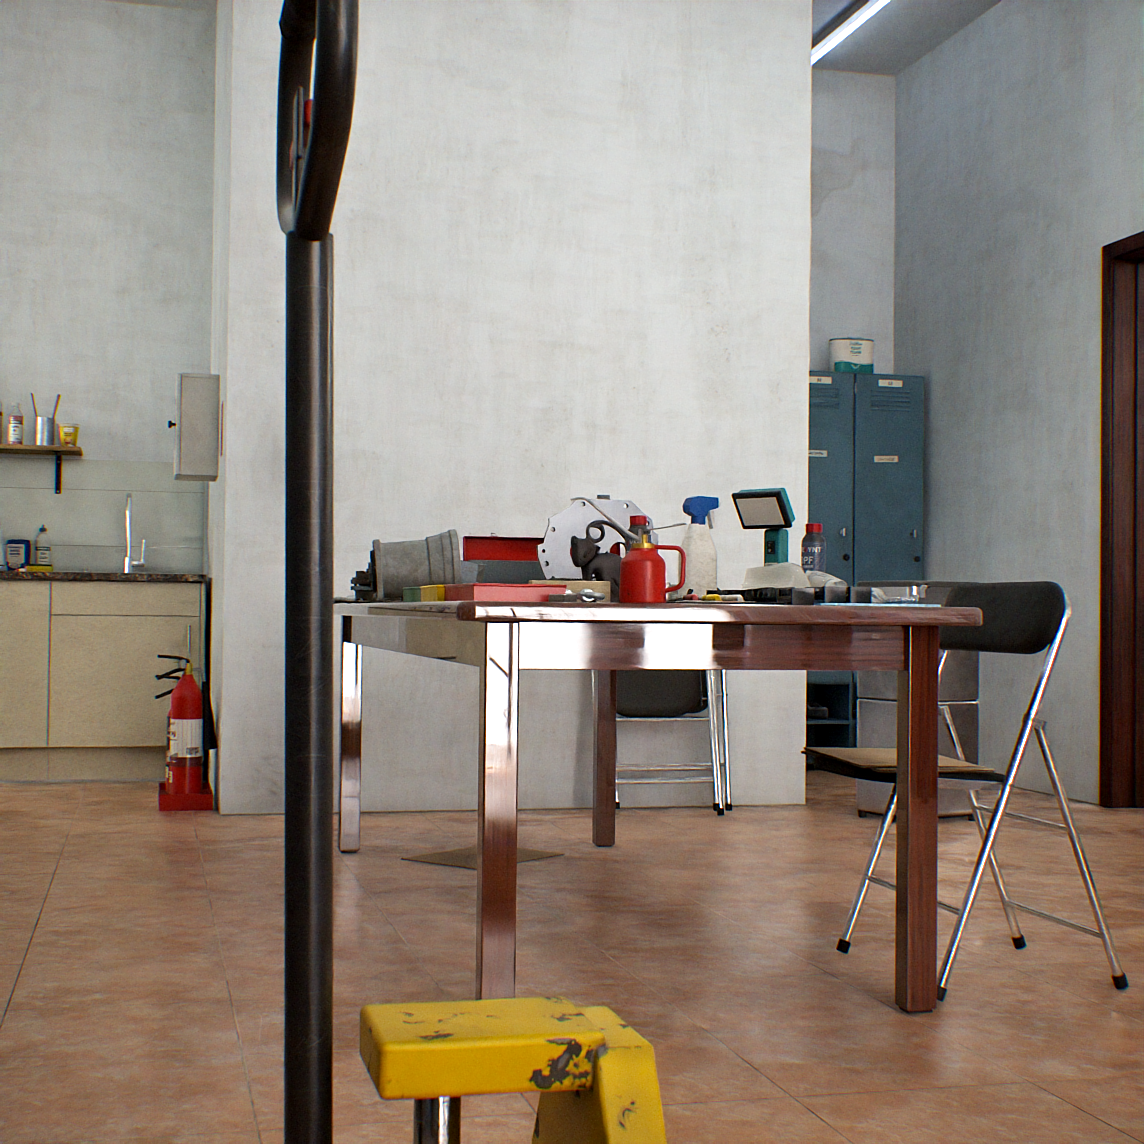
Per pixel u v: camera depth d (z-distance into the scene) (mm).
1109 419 6479
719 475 6363
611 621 2883
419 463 6085
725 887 4477
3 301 7388
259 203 5963
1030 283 7108
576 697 6212
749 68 6421
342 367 6024
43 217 7435
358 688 5045
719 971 3427
